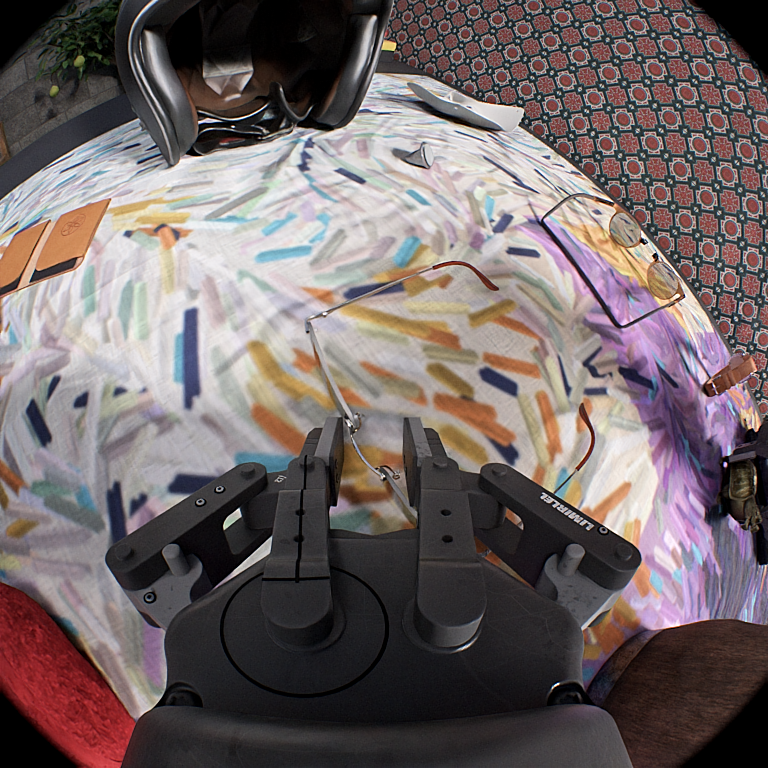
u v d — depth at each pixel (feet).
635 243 0.963
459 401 0.590
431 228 0.779
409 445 0.399
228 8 0.523
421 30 1.432
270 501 0.310
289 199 0.732
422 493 0.263
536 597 0.170
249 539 0.298
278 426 0.507
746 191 0.642
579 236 0.967
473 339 0.655
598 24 0.668
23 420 0.379
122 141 0.782
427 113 1.188
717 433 0.764
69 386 0.438
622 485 0.588
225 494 0.273
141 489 0.413
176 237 0.622
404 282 0.680
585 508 0.549
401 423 0.551
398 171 0.876
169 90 0.447
